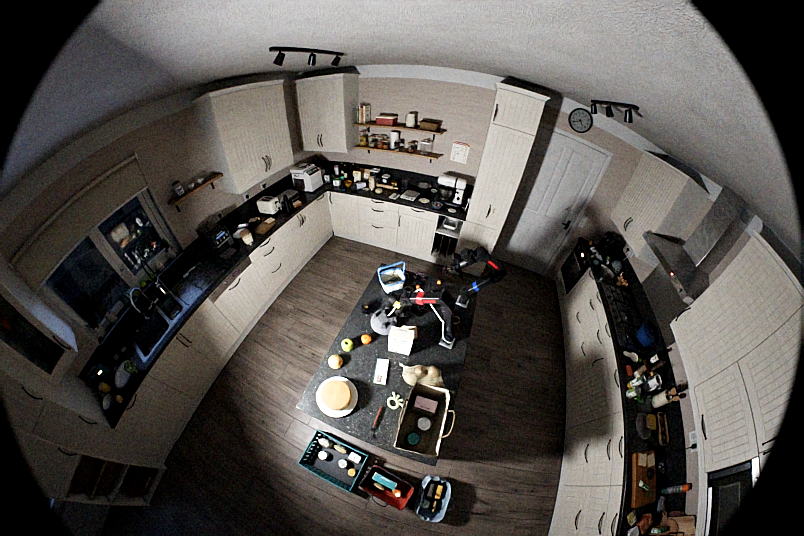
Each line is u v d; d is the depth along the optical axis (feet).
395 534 3.757
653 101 1.209
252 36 1.523
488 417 6.110
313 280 9.637
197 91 3.596
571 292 8.159
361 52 3.850
